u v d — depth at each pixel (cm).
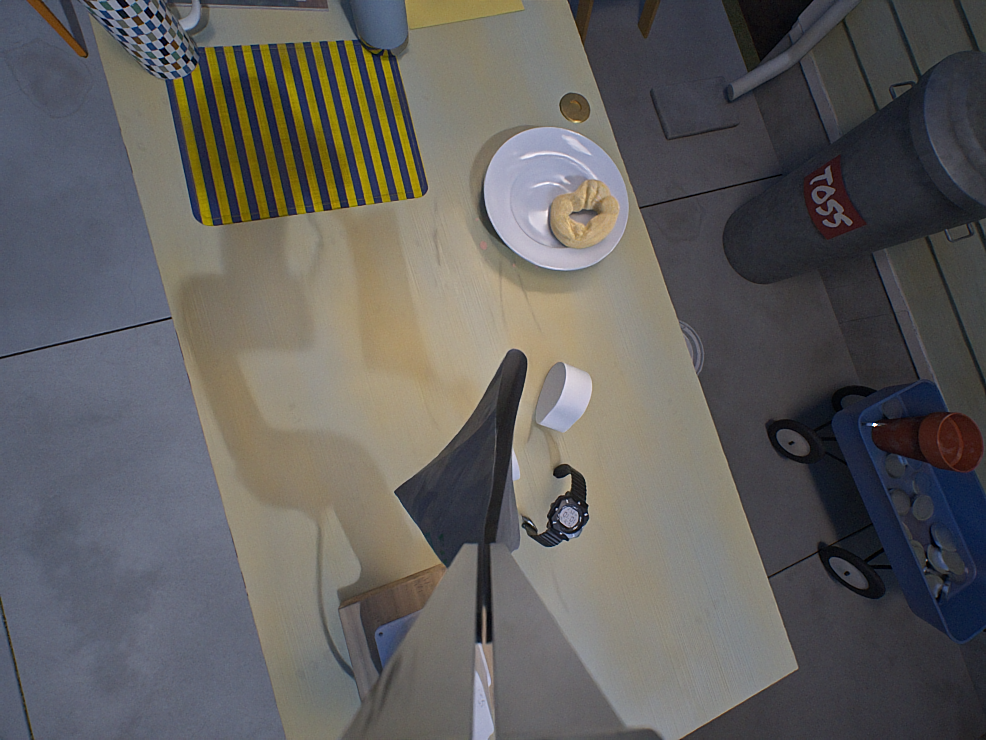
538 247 48.9
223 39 47.2
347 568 43.1
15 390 100.7
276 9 48.8
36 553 97.7
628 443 51.1
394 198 48.6
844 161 100.7
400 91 50.4
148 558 102.0
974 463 104.3
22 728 93.4
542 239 51.1
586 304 52.3
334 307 46.0
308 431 43.9
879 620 141.7
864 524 145.4
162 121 44.8
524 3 55.9
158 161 44.2
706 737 124.6
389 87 50.2
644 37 151.8
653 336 53.6
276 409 43.6
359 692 40.4
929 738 140.0
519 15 55.5
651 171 145.6
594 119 55.9
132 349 106.8
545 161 50.9
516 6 55.5
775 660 51.5
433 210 49.7
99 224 108.8
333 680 41.6
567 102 55.0
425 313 48.0
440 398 47.1
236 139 45.8
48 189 107.5
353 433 44.8
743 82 143.3
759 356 145.2
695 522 51.6
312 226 46.6
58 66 111.5
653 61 151.6
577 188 52.7
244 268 44.6
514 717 6.0
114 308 107.1
